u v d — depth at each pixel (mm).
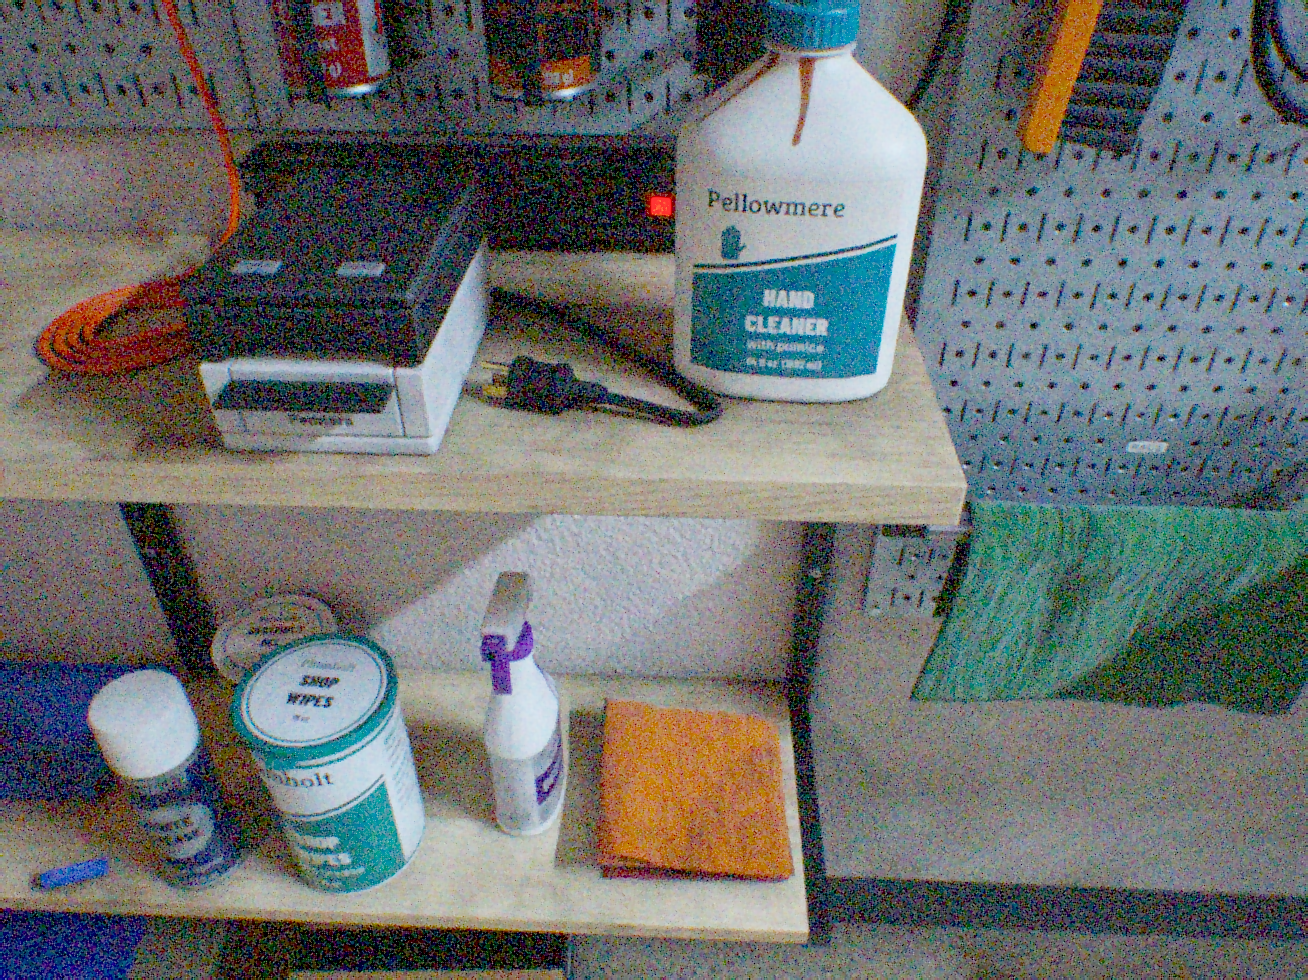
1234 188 664
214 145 697
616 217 676
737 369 529
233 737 941
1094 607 778
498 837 854
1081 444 793
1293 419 770
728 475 484
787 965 1220
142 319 618
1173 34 568
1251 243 687
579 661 998
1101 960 1226
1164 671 821
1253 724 1011
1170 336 732
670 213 666
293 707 727
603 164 655
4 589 973
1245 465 798
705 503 493
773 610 944
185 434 513
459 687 992
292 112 662
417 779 902
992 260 703
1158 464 801
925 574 883
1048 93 593
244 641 896
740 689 991
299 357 477
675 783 864
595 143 684
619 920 793
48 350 573
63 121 672
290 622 915
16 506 907
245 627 910
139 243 715
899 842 1160
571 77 576
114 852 841
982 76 629
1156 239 688
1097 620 789
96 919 1262
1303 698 984
